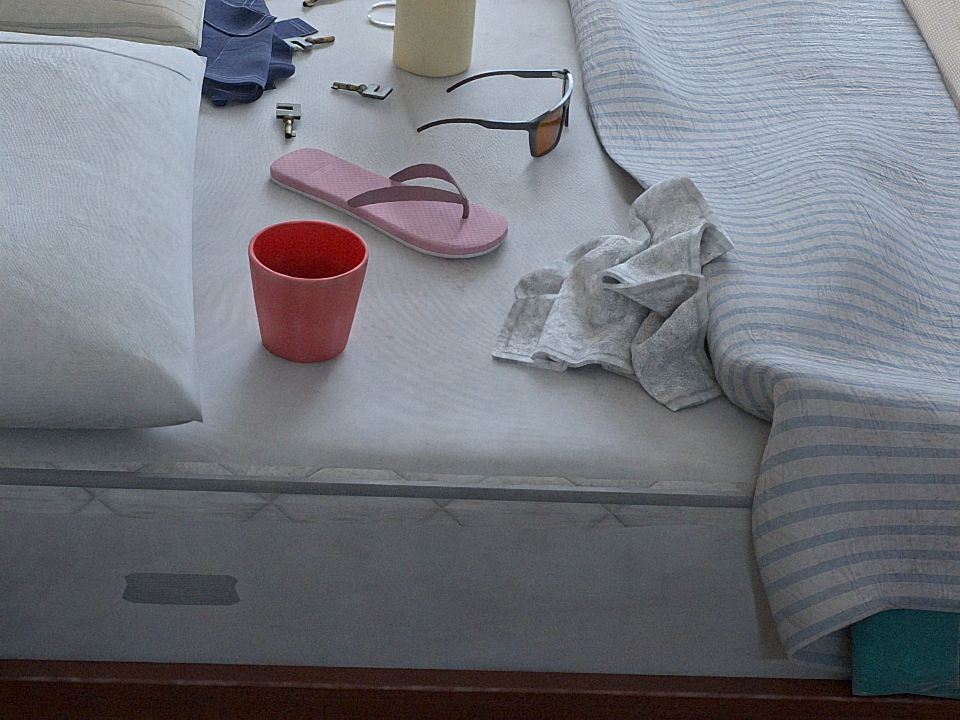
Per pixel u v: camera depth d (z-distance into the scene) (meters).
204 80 2.545
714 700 2.045
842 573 1.929
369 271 2.253
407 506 1.972
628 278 2.157
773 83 2.648
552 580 2.012
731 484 2.001
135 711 2.014
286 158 2.407
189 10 2.569
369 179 2.385
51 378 1.897
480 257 2.294
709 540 2.002
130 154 2.176
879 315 2.150
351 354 2.122
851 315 2.129
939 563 1.964
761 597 2.032
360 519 1.974
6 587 1.982
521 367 2.127
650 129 2.547
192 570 1.984
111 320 1.938
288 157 2.410
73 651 2.023
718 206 2.312
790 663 2.074
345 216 2.343
